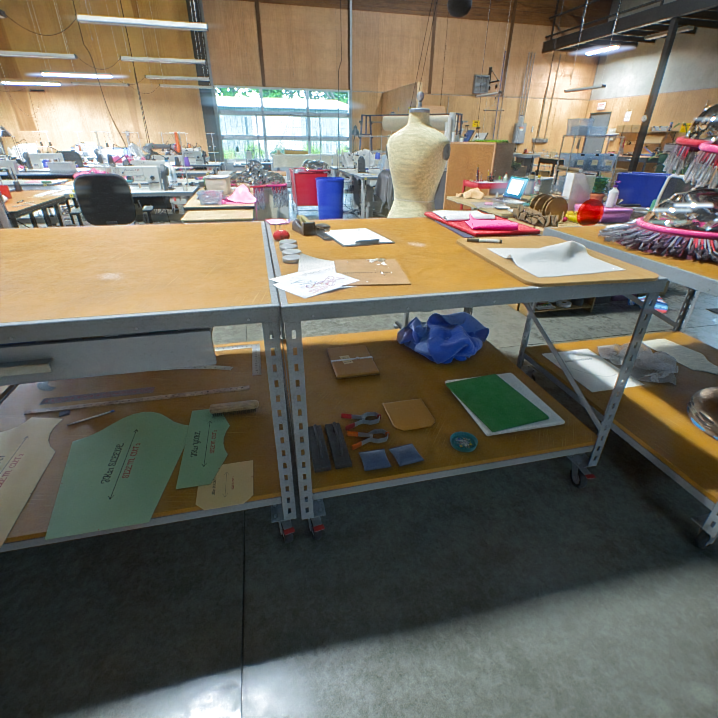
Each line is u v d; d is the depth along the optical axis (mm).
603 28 10541
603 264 1402
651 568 1424
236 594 1325
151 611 1275
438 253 1561
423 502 1668
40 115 10678
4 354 966
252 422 1709
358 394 1905
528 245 1644
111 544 1480
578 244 1493
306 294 1137
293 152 10823
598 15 12684
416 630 1235
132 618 1256
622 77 12530
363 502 1665
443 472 1504
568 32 12710
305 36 11221
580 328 3224
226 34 10810
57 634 1213
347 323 3253
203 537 1511
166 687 1100
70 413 1748
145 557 1437
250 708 1062
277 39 11108
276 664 1151
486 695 1093
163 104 11174
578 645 1204
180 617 1260
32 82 9318
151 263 1392
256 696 1085
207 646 1190
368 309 1119
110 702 1070
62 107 10708
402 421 1718
